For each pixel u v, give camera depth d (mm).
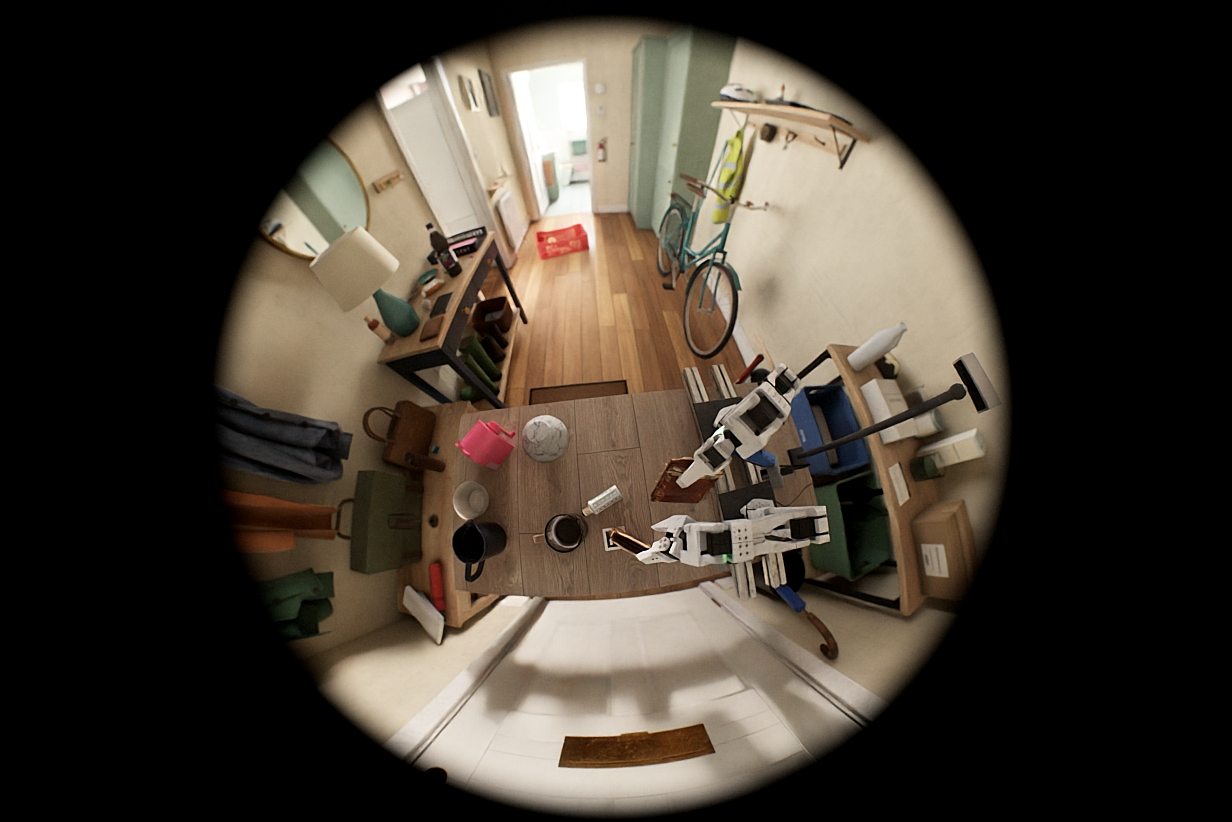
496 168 1511
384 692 214
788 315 1073
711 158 1253
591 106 1391
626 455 571
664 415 612
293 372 345
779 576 403
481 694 318
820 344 884
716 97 771
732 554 230
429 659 396
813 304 871
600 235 2434
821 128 393
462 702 274
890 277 444
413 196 702
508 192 1715
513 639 612
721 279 1737
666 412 615
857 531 641
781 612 573
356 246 358
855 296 623
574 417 614
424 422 819
